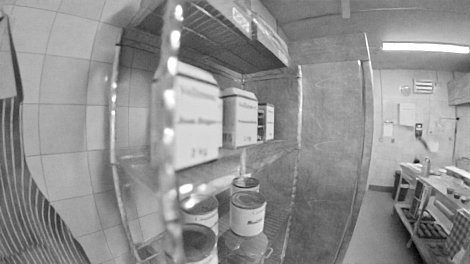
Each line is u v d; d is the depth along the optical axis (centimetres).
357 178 67.7
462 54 78.5
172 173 18.8
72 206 32.3
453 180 65.8
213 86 32.9
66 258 23.1
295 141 81.9
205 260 31.4
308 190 83.7
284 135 92.6
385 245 112.1
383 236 127.6
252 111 59.1
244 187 77.0
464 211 32.7
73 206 32.6
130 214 49.2
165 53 17.3
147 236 54.2
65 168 31.8
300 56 83.2
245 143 56.4
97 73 38.6
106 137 43.1
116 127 45.9
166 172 18.2
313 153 82.0
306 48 80.5
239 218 57.9
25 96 21.0
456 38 65.3
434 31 81.8
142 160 54.4
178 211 19.1
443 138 158.9
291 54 86.5
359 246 125.7
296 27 171.7
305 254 82.5
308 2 121.5
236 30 44.1
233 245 74.6
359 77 64.3
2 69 13.8
